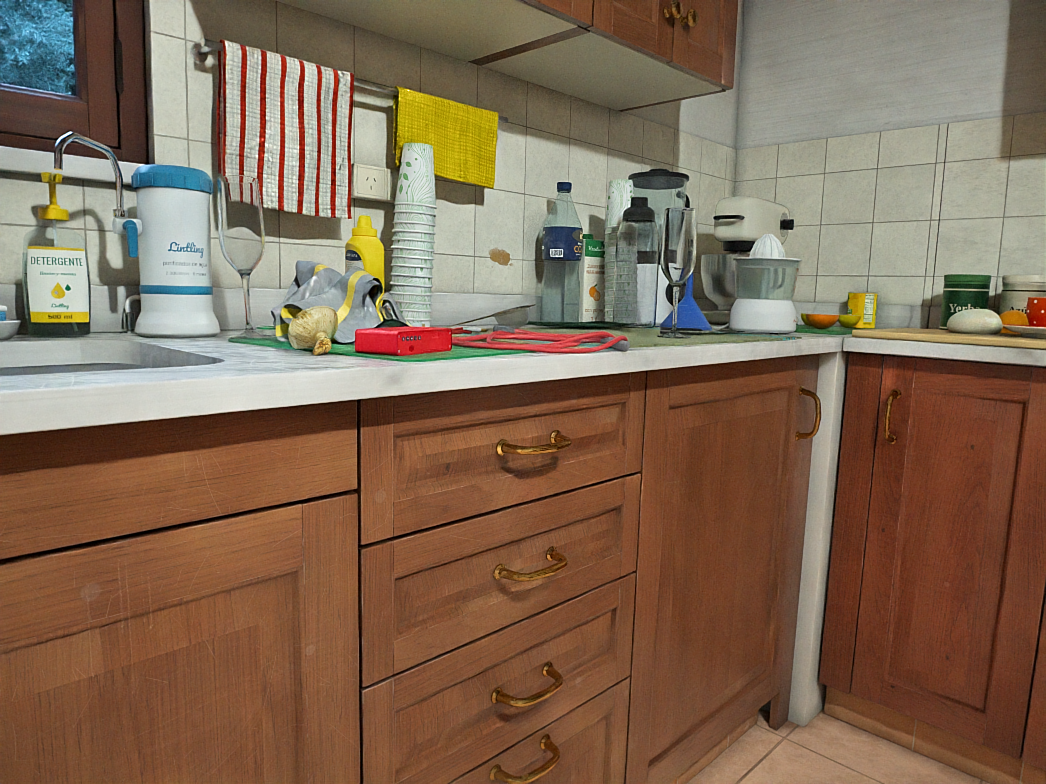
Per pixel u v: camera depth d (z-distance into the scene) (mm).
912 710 1487
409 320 1304
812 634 1590
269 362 696
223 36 1124
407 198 1270
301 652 705
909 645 1484
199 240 982
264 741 687
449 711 859
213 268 1157
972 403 1373
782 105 2169
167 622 612
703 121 2137
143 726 602
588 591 1037
